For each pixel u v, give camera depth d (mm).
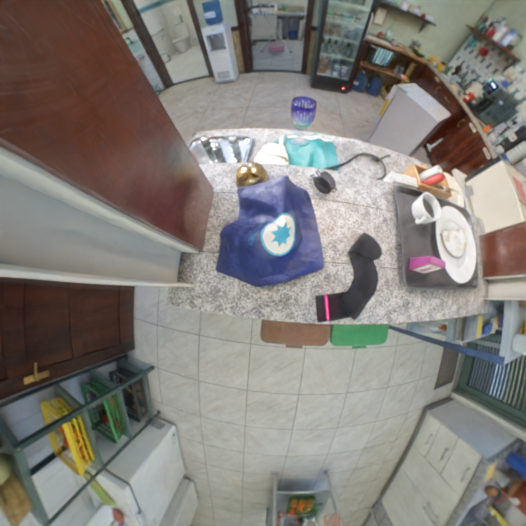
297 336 812
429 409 1026
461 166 1004
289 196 336
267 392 1236
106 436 569
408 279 360
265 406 1214
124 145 120
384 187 398
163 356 1290
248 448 1130
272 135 595
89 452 358
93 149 85
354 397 1199
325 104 1669
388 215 387
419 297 354
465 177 516
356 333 804
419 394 1148
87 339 769
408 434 1055
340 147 582
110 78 63
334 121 1613
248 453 1117
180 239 281
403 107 794
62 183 70
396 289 360
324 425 1162
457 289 332
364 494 887
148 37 888
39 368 341
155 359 1285
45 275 65
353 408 1180
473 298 343
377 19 660
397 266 368
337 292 364
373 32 838
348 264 372
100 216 146
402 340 1260
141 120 128
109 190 119
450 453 499
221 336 1315
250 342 1304
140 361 1280
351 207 391
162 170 199
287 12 1162
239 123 1627
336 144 584
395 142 1116
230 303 366
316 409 1196
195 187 306
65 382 532
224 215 394
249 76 1825
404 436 1056
